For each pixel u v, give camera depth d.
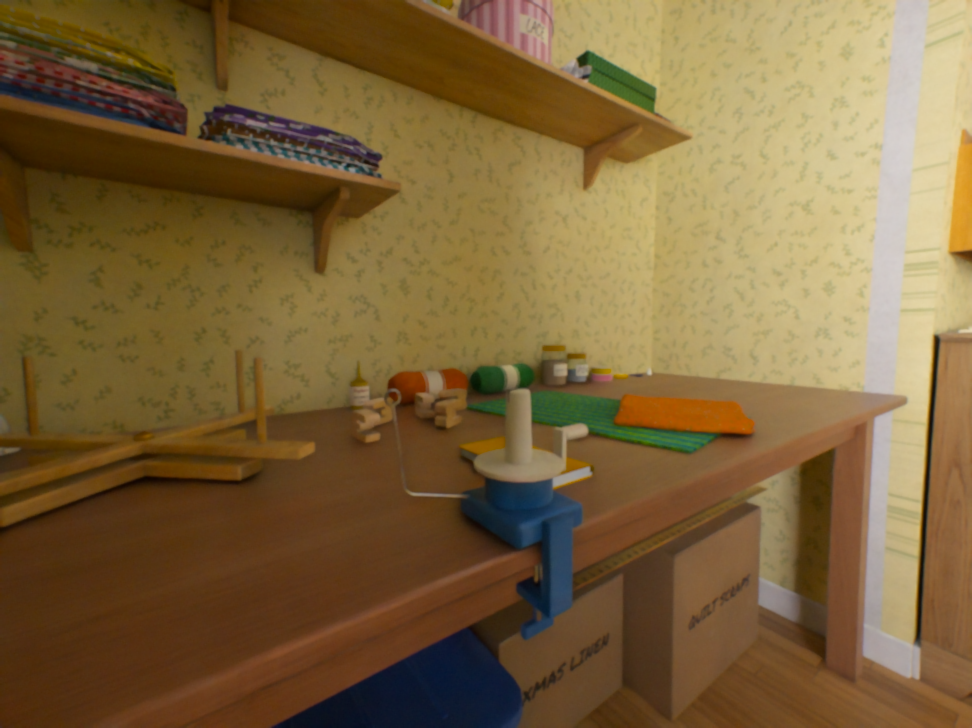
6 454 0.639
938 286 1.091
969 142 1.145
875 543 1.198
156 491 0.484
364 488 0.484
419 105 1.075
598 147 1.375
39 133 0.573
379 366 1.054
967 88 1.112
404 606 0.289
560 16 1.331
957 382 1.064
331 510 0.427
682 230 1.595
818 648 1.251
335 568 0.324
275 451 0.493
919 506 1.123
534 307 1.343
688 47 1.548
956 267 1.205
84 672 0.233
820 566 1.303
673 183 1.616
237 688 0.233
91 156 0.645
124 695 0.218
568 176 1.394
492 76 1.013
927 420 1.117
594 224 1.482
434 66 0.974
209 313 0.844
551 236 1.366
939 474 1.098
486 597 0.423
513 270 1.284
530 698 0.908
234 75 0.846
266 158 0.667
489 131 1.203
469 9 0.977
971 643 1.076
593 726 1.007
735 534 1.158
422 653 0.820
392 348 1.071
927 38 1.075
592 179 1.403
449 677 0.764
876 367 1.174
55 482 0.457
